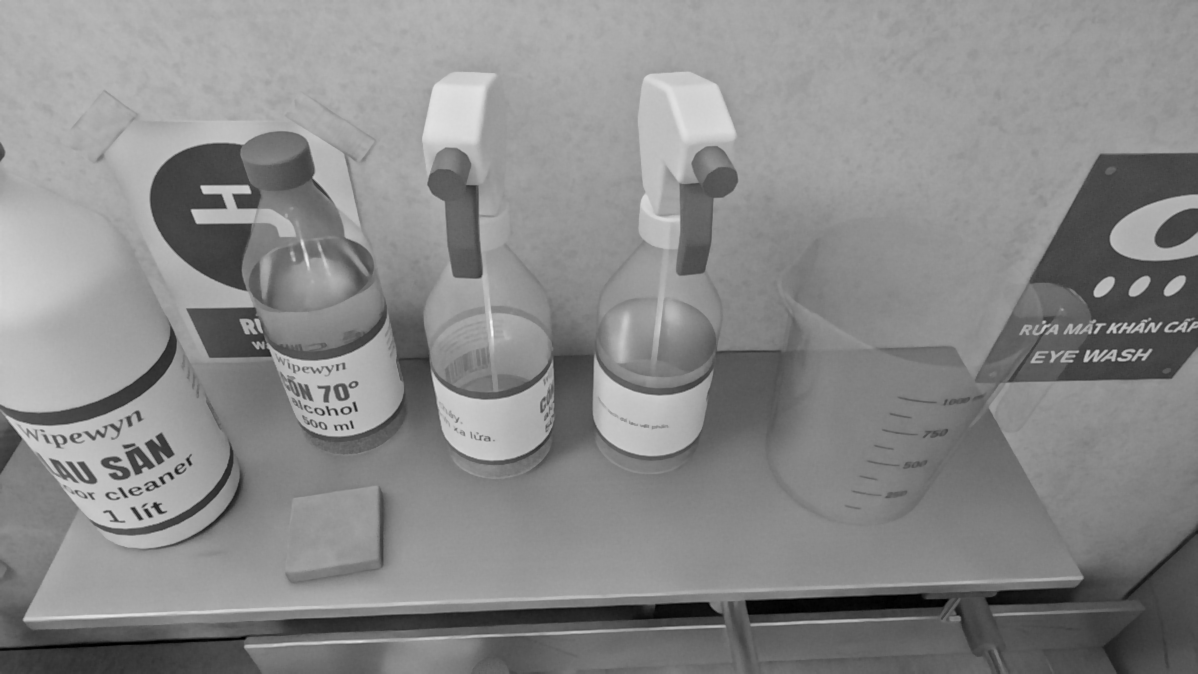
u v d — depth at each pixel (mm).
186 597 409
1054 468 689
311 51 387
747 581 424
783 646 790
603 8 380
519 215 464
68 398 340
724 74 408
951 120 435
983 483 477
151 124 409
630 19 384
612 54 397
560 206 461
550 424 465
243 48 384
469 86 313
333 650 737
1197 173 467
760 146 440
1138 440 665
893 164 453
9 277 305
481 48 391
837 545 442
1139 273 522
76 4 365
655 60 400
